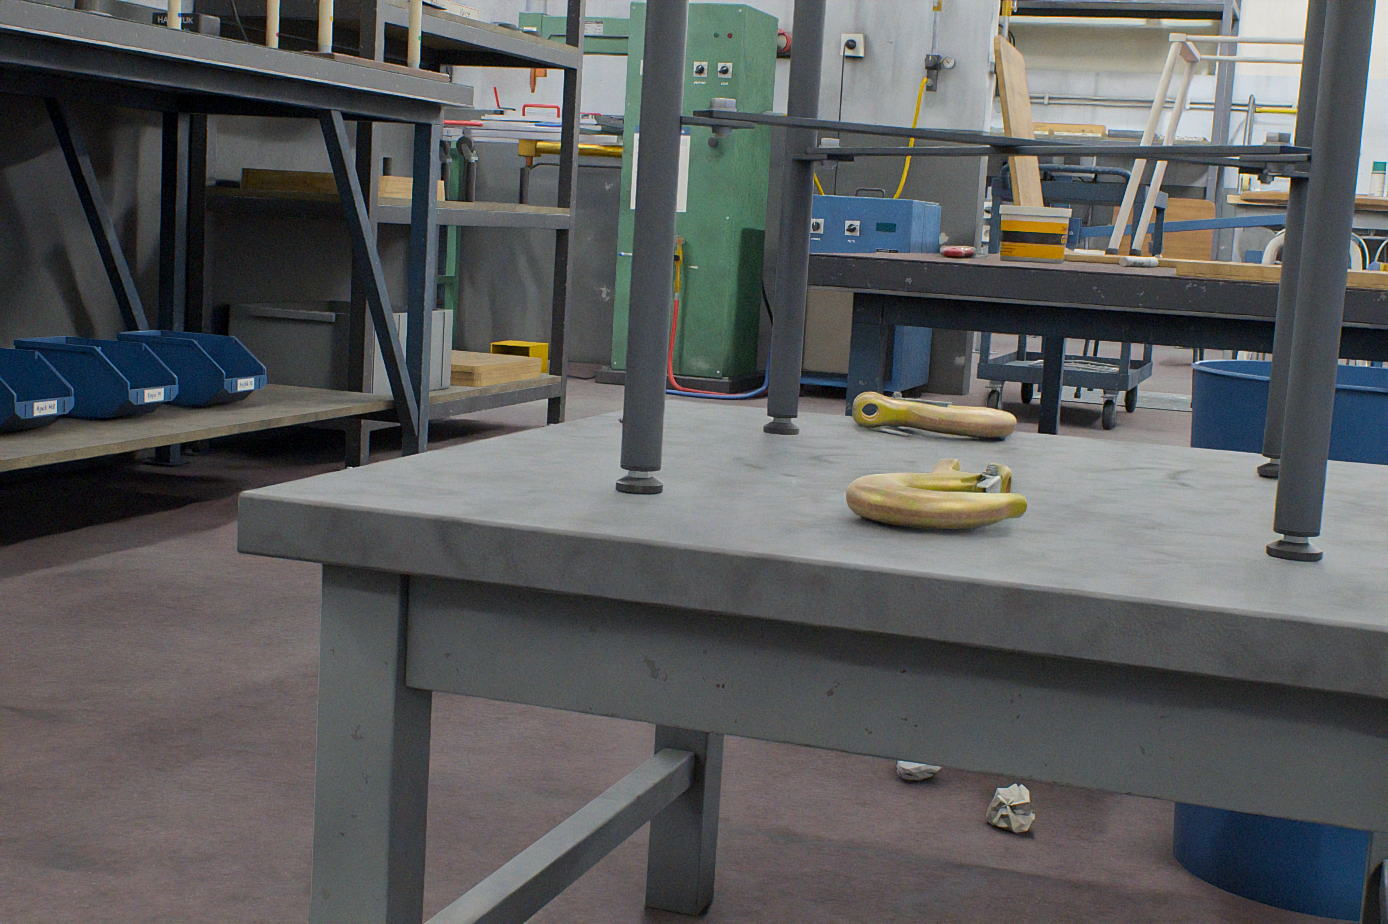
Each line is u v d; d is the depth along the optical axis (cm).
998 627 92.1
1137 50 1232.0
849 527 105.5
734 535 100.6
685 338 675.6
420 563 102.1
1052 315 234.1
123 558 313.6
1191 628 89.1
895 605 93.7
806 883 178.4
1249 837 180.6
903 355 663.2
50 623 264.8
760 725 101.5
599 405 606.2
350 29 486.5
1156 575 96.0
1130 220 770.1
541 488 113.3
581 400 618.8
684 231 671.6
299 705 229.9
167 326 416.7
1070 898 178.6
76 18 272.0
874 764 219.2
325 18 354.6
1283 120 1193.4
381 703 107.7
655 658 103.0
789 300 148.5
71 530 335.9
